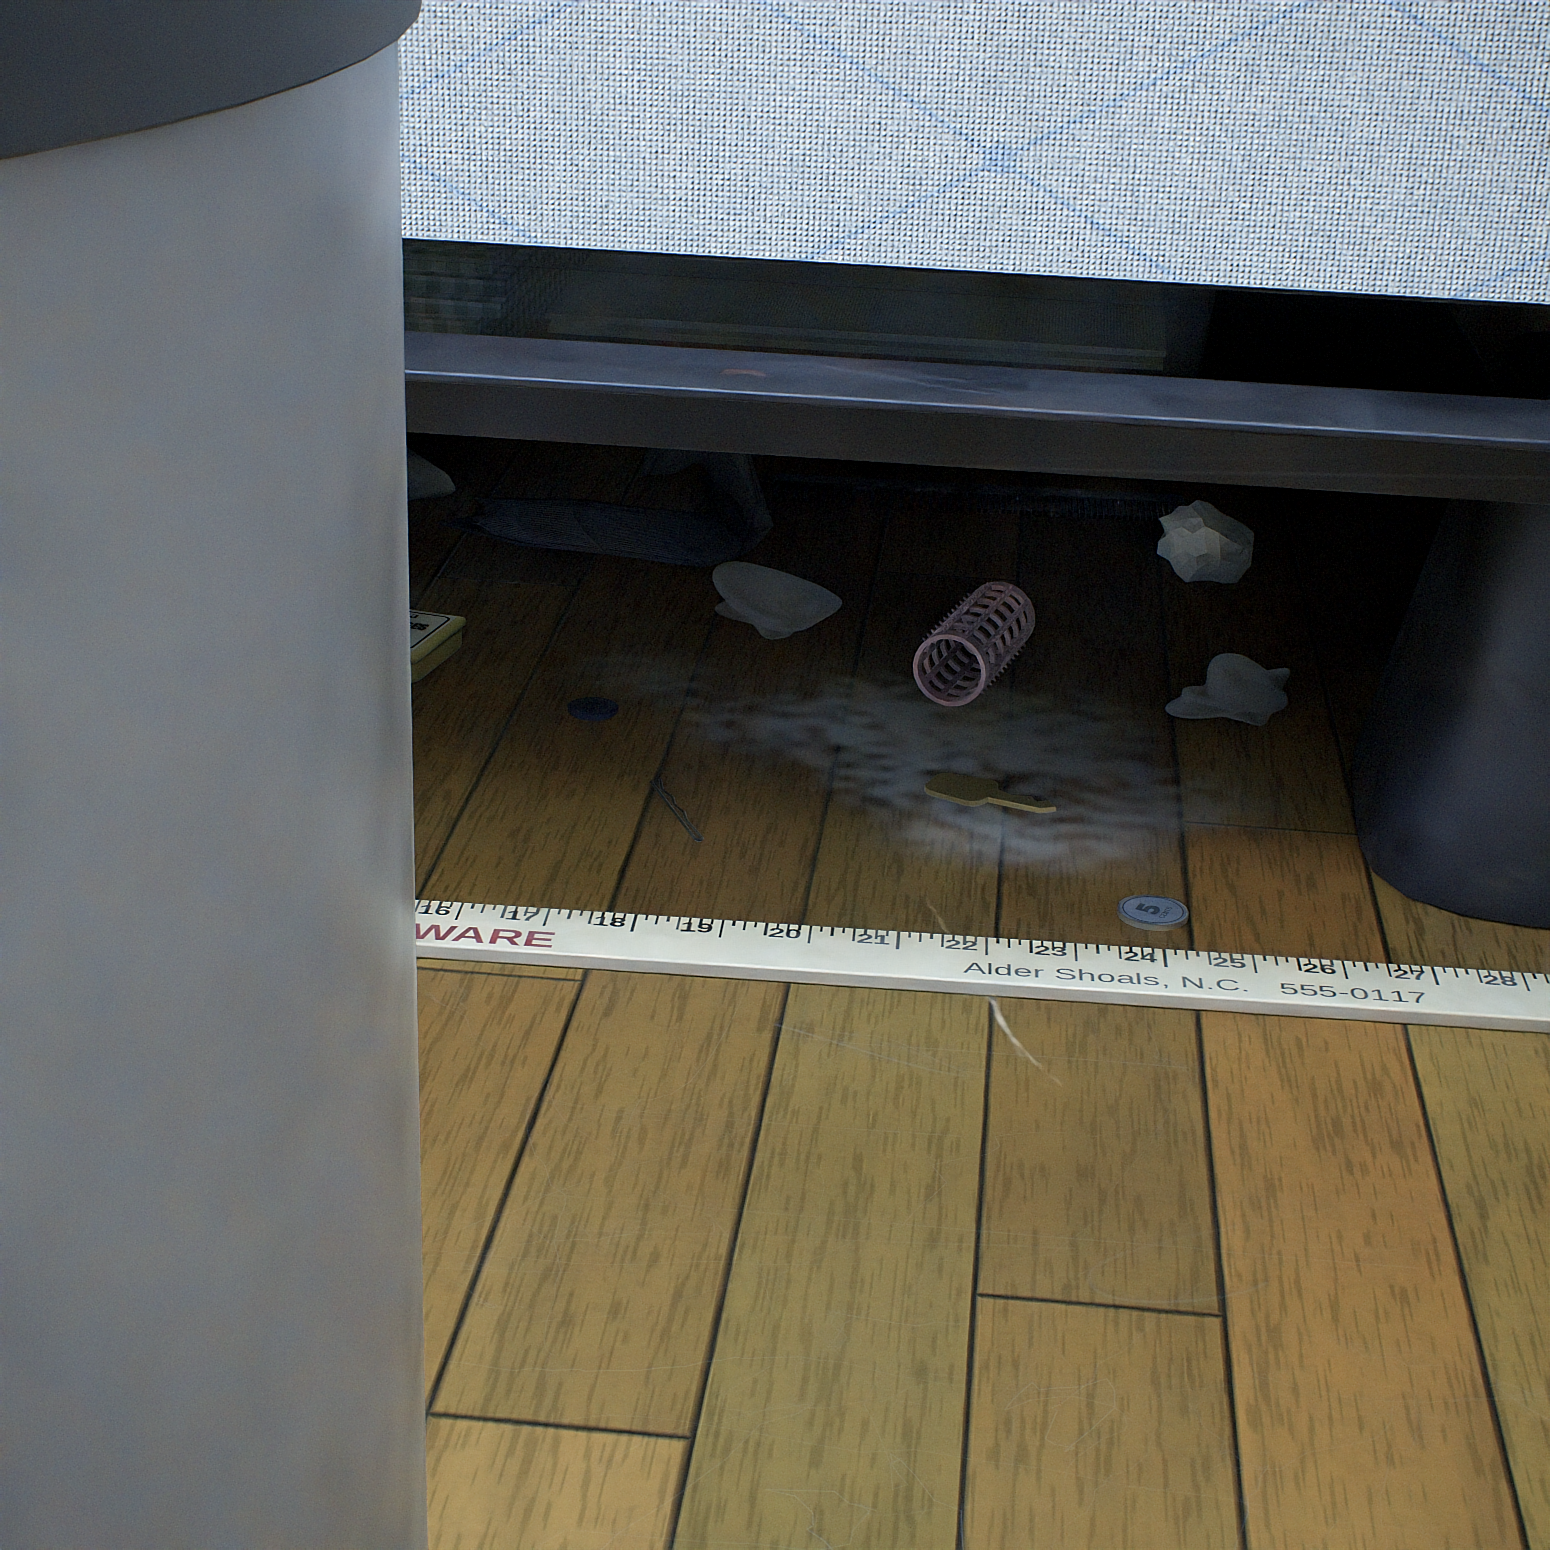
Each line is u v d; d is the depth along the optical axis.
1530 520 0.809
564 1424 0.584
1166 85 0.660
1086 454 0.688
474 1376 0.599
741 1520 0.557
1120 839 0.875
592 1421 0.585
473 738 0.934
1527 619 0.811
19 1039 0.170
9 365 0.157
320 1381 0.214
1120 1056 0.743
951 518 1.181
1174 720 0.972
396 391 0.213
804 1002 0.765
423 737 0.933
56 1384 0.181
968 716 0.969
